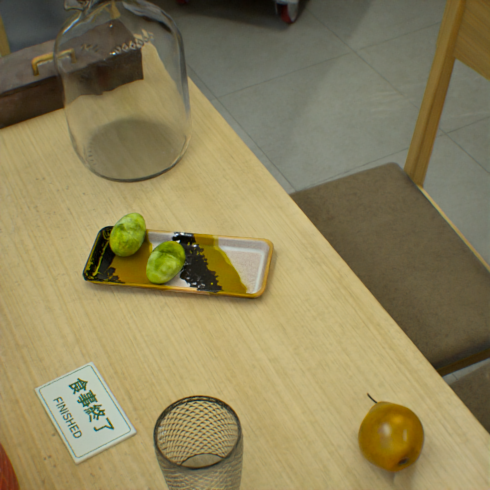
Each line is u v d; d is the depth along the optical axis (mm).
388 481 904
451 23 1479
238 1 2945
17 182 1249
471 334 1387
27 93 1318
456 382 1329
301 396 981
